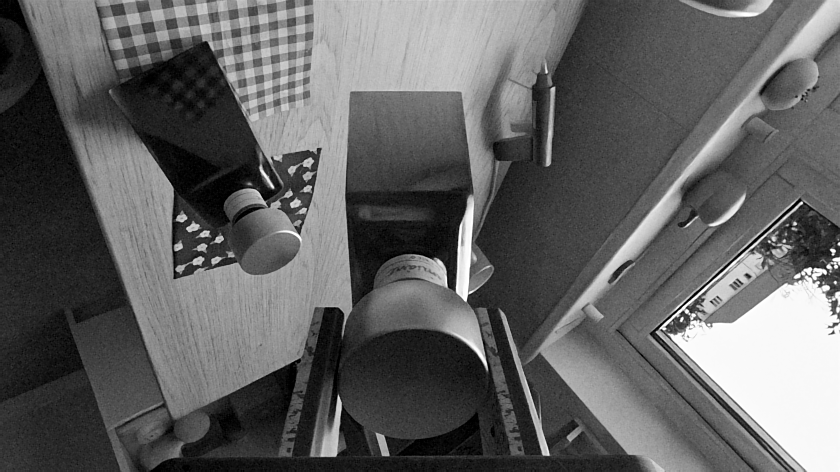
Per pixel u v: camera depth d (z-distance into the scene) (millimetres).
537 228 1025
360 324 131
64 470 1537
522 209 1041
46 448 1564
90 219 1324
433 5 495
